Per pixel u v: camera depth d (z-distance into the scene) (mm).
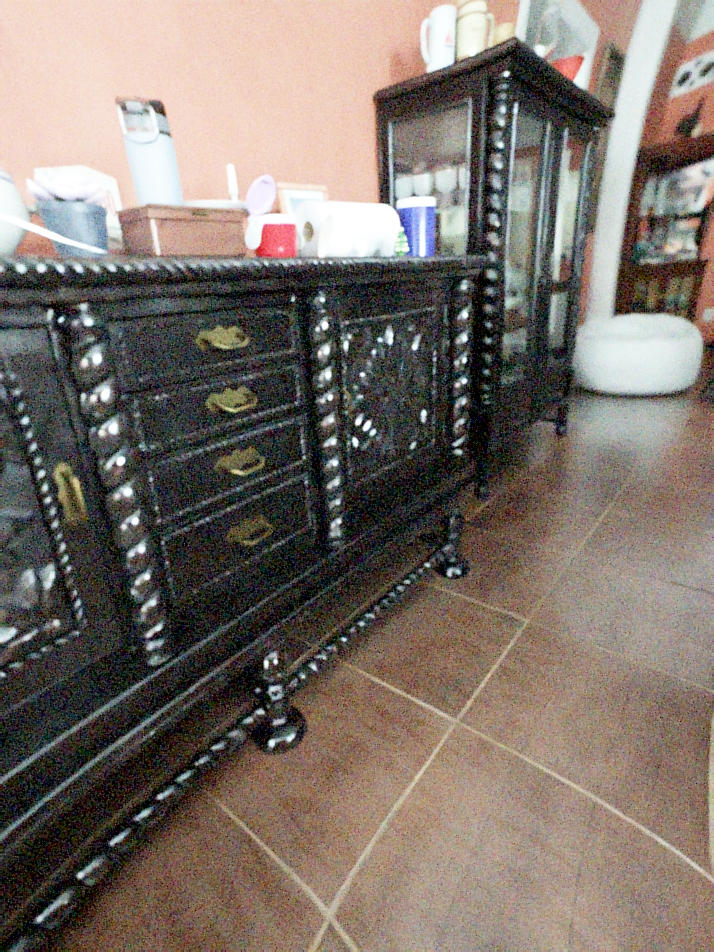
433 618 1469
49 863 941
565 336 2720
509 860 878
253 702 1211
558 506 2113
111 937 845
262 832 933
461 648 1349
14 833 682
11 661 698
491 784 994
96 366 654
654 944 818
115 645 800
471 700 1187
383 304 1186
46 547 701
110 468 699
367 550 1238
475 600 1540
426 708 1170
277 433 990
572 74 2112
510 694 1197
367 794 986
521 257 4668
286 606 1037
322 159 1809
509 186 1865
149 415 775
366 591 1608
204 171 1465
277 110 1627
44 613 706
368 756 1062
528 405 2428
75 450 700
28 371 640
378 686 1239
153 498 802
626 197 4249
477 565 1721
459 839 906
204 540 898
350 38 1823
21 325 623
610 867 879
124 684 780
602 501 2138
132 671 805
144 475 786
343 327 1085
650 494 2181
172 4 1354
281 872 875
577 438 2923
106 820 981
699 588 1551
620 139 4140
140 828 857
